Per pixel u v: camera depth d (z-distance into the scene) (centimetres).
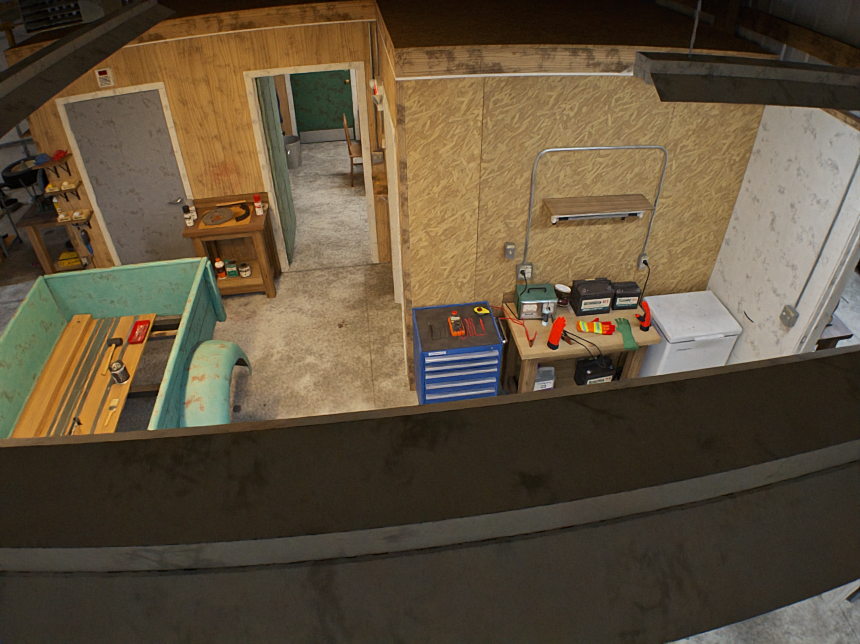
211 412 302.7
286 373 456.9
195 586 40.9
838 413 47.3
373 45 443.2
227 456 45.4
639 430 47.1
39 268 592.3
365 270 573.4
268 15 414.9
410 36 297.0
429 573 42.5
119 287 377.2
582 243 369.6
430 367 352.9
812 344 316.8
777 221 323.4
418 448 46.2
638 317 358.7
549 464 44.6
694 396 50.0
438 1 404.5
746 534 44.7
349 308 524.2
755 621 283.7
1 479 42.4
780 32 302.4
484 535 43.4
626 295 376.2
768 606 42.7
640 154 331.2
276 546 40.4
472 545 43.5
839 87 167.1
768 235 333.9
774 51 316.1
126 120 448.5
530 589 42.5
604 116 312.1
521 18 344.5
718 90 160.0
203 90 444.9
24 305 334.9
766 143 323.3
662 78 159.4
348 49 442.5
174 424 290.4
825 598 285.9
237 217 483.8
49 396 320.3
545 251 369.8
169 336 395.2
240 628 40.1
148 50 415.0
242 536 39.6
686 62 158.7
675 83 159.2
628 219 361.9
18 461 44.1
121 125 450.8
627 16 367.5
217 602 40.6
